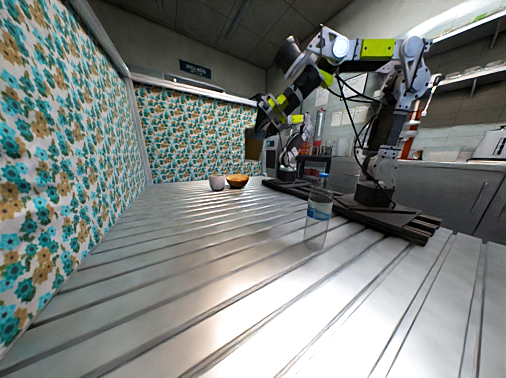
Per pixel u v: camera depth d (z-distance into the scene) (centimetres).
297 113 248.1
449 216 89.2
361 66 38.0
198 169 100.7
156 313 18.7
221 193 72.5
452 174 86.1
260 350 15.4
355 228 41.3
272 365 14.3
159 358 14.6
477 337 17.4
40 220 20.1
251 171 123.6
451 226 89.1
